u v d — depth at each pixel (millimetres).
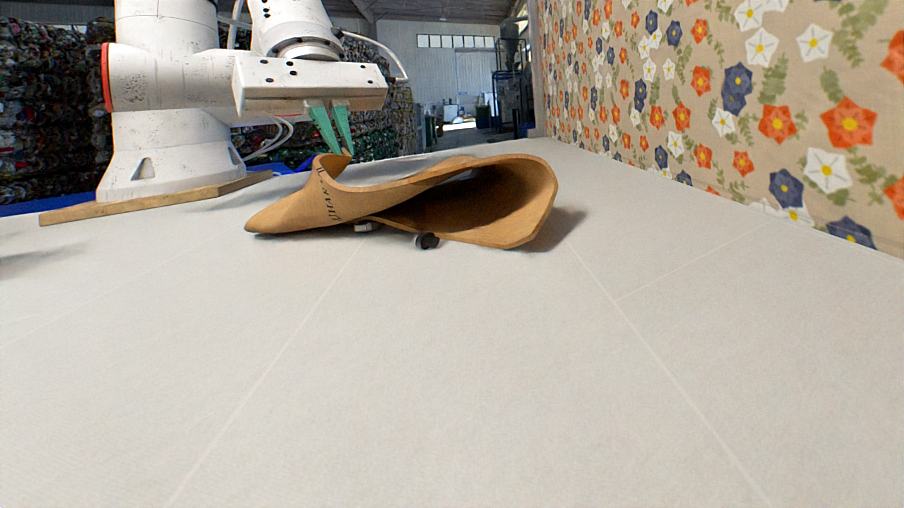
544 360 132
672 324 146
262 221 292
